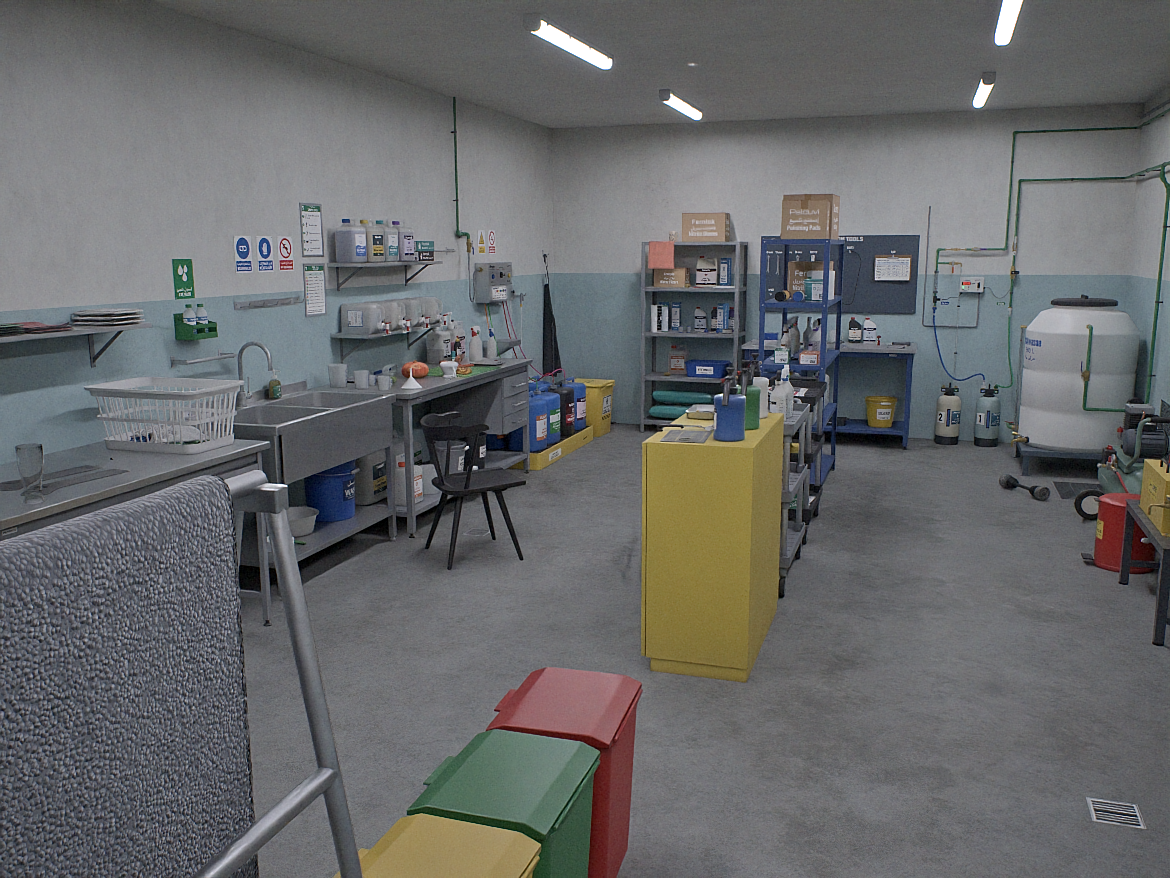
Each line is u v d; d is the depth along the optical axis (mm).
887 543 6222
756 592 4346
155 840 1038
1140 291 8281
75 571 919
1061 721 3892
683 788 3416
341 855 1235
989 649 4586
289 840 3128
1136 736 3774
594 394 9639
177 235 5219
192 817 1092
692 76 7122
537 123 9777
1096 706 4019
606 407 9817
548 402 8597
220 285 5554
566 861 2431
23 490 3819
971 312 9299
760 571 4426
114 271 4831
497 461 7859
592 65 6676
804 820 3225
